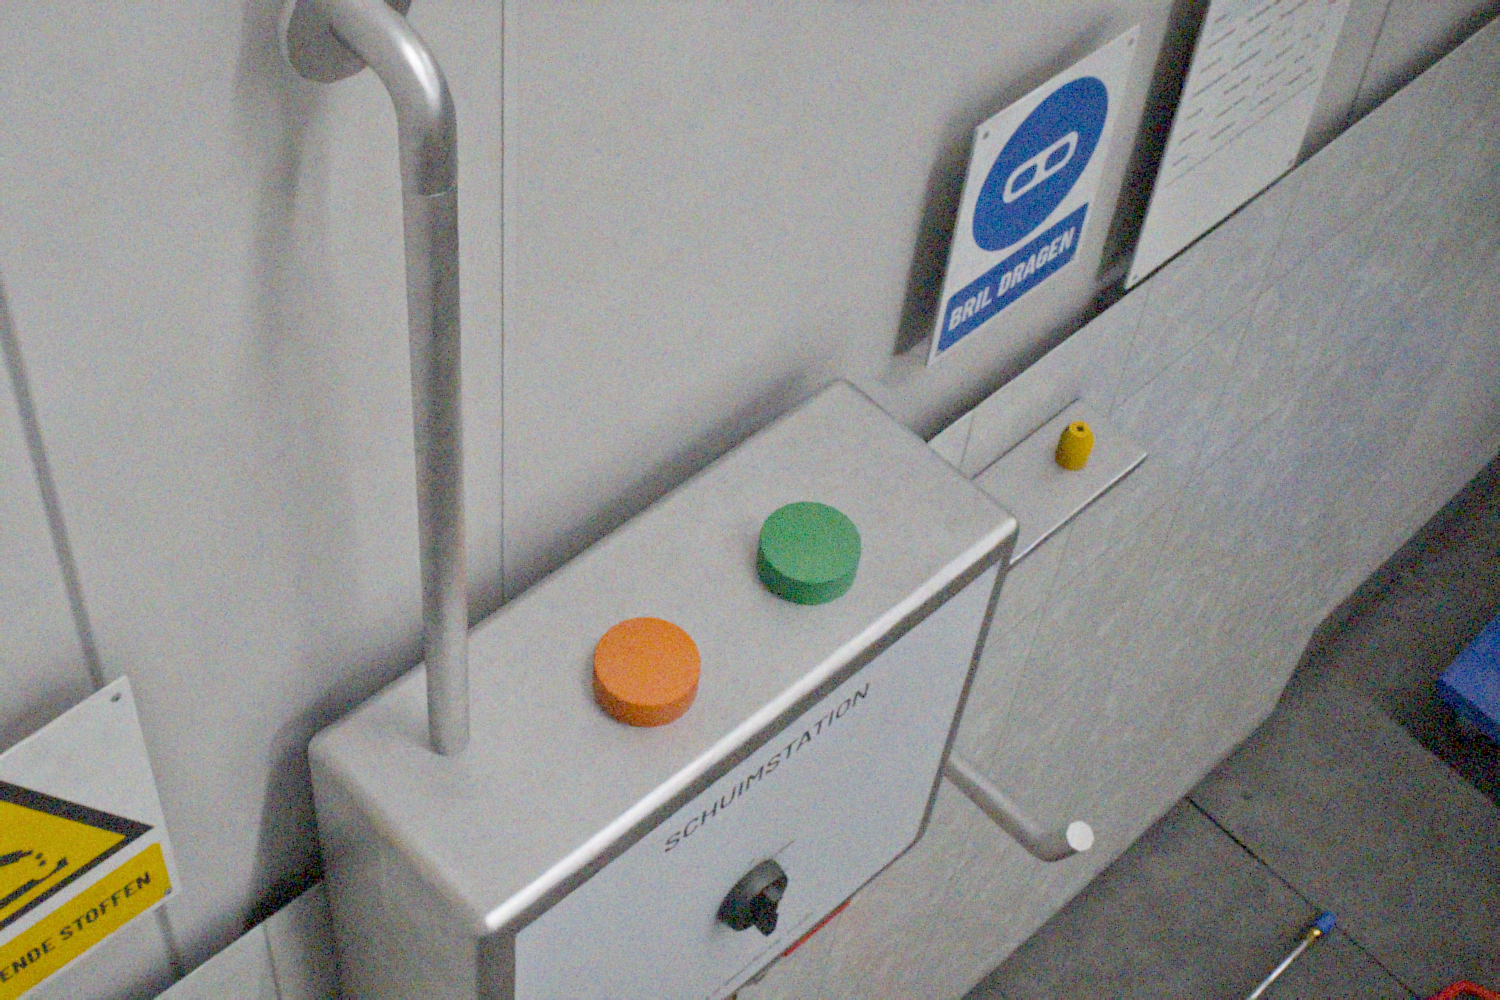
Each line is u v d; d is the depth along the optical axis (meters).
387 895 1.121
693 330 1.163
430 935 1.096
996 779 2.109
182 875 1.152
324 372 0.957
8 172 0.751
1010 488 1.525
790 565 1.145
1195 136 1.417
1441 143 1.845
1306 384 2.010
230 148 0.823
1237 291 1.692
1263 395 1.928
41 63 0.730
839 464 1.217
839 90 1.110
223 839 1.159
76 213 0.787
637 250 1.073
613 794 1.079
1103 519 1.816
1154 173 1.476
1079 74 1.234
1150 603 2.101
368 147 0.880
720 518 1.191
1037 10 1.205
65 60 0.736
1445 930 2.737
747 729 1.106
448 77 0.887
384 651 1.151
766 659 1.132
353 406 0.989
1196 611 2.258
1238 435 1.951
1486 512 3.189
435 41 0.866
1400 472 2.676
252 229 0.862
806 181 1.146
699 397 1.216
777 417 1.244
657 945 1.211
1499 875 2.788
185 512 0.950
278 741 1.133
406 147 0.776
